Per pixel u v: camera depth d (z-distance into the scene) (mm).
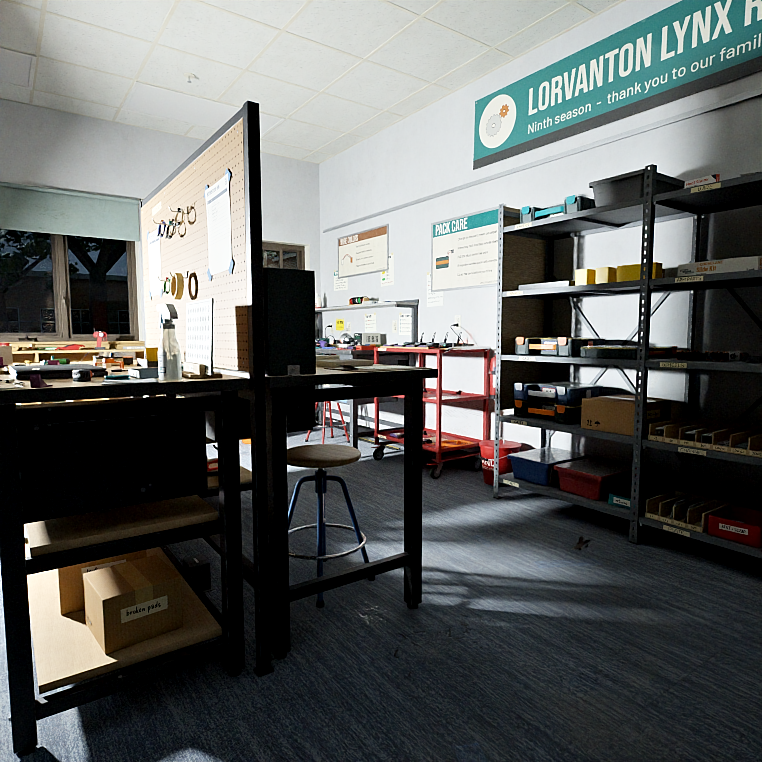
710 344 2775
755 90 2538
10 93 4202
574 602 2066
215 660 1700
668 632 1857
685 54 2790
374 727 1409
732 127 2640
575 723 1423
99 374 1571
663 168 2920
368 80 3996
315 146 5392
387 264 4994
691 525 2441
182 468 1529
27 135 4407
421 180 4555
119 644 1515
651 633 1851
